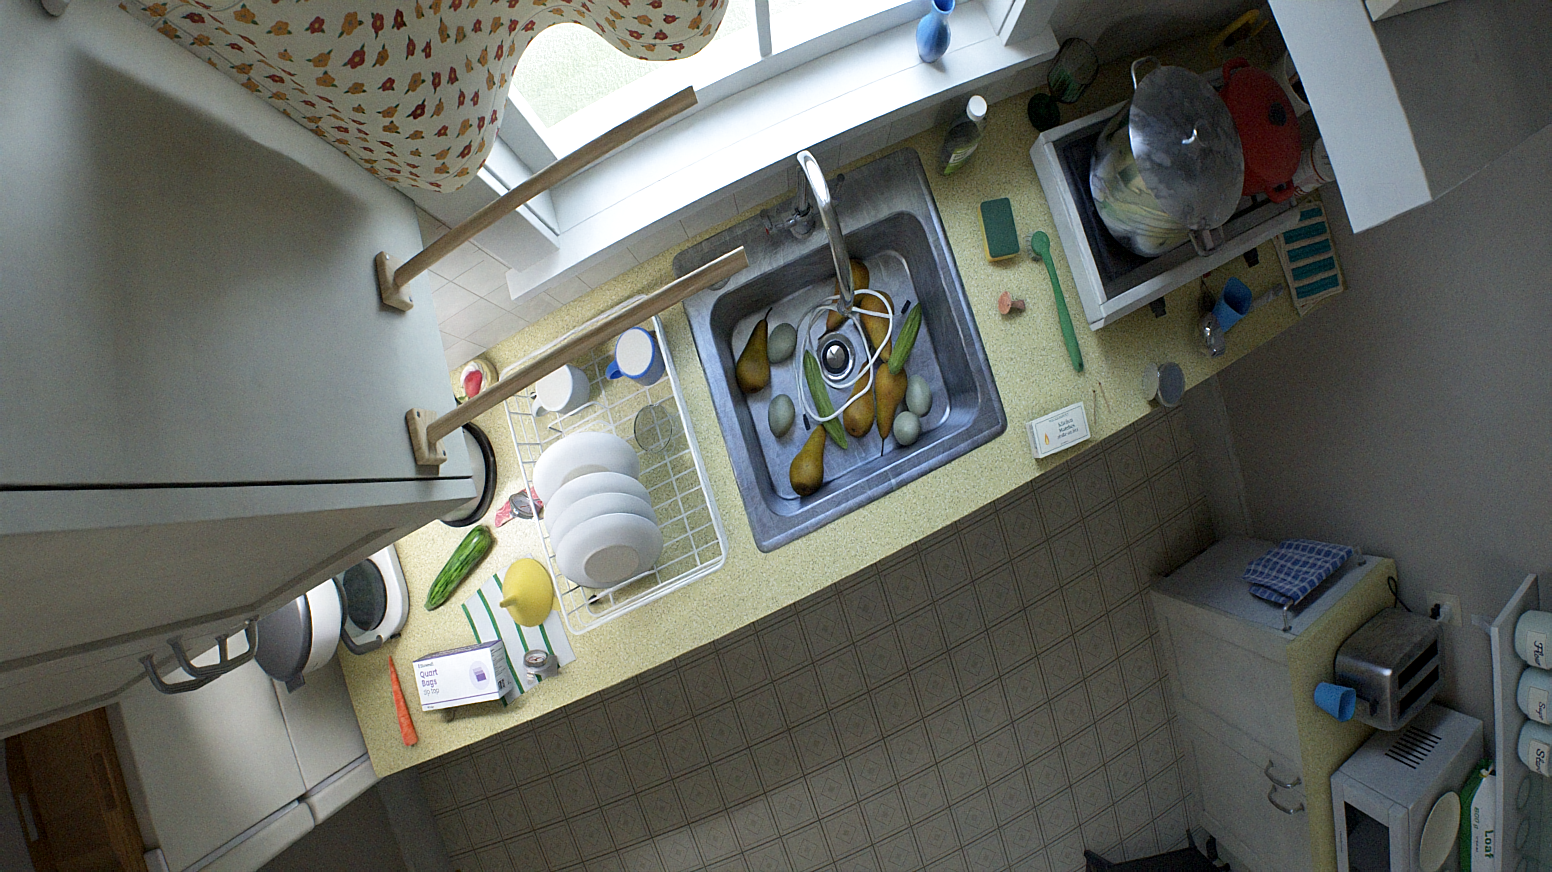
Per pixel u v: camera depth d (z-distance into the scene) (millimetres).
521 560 1198
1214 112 903
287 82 364
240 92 372
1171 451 2121
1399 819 940
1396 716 1021
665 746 2091
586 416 1218
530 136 823
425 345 619
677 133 981
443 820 2079
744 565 1208
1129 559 2109
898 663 2100
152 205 270
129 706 652
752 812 2083
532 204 866
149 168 269
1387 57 401
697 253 1226
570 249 975
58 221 193
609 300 1226
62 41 192
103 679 485
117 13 238
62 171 196
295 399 391
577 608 1135
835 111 981
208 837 727
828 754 2090
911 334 1345
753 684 2099
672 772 2088
